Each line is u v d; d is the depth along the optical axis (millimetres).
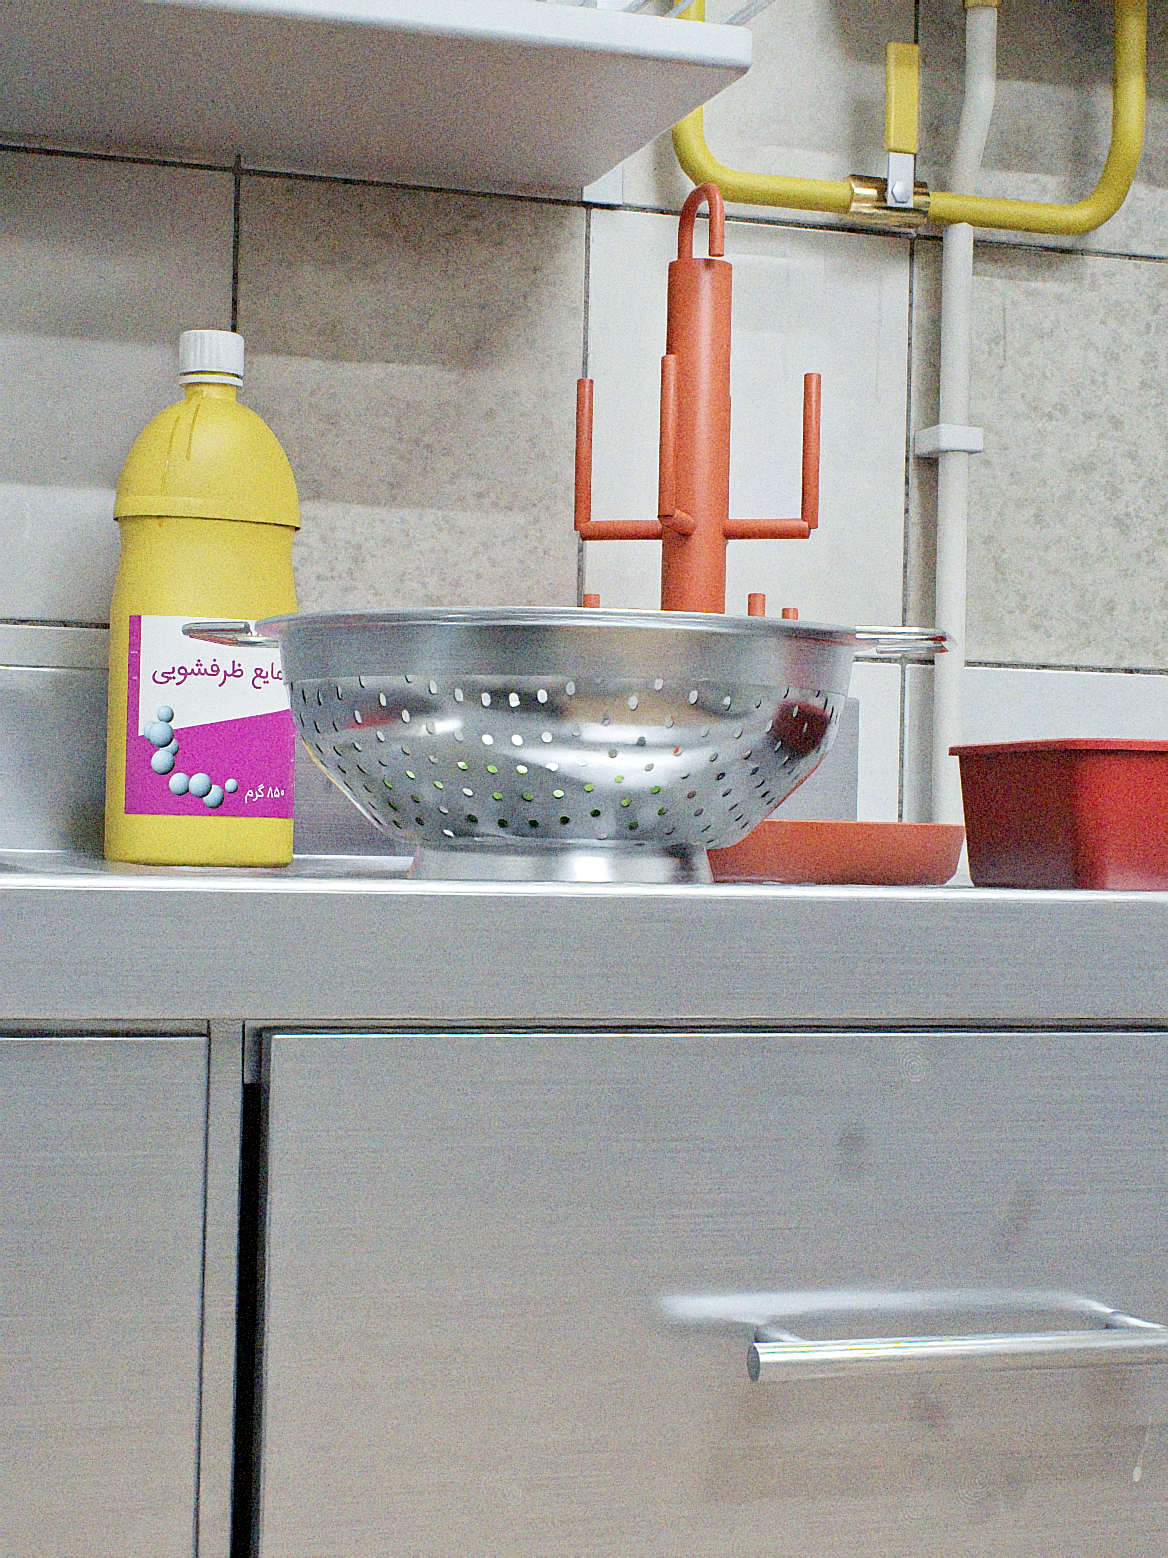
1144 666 1616
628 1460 857
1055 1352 855
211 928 815
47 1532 811
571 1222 852
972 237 1546
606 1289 855
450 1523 839
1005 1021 924
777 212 1544
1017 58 1592
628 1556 857
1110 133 1611
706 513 1292
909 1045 889
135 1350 820
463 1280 841
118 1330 818
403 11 1202
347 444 1466
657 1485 860
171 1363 823
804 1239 876
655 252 1521
